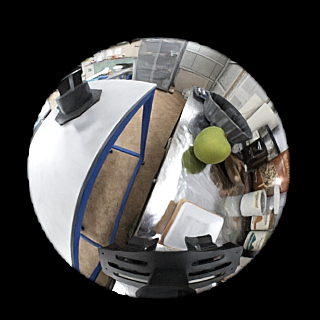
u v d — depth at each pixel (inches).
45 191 3.93
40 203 3.17
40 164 4.30
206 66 41.74
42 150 4.75
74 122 6.80
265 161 9.44
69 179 5.19
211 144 6.71
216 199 8.55
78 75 3.71
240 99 23.18
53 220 3.41
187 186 8.41
